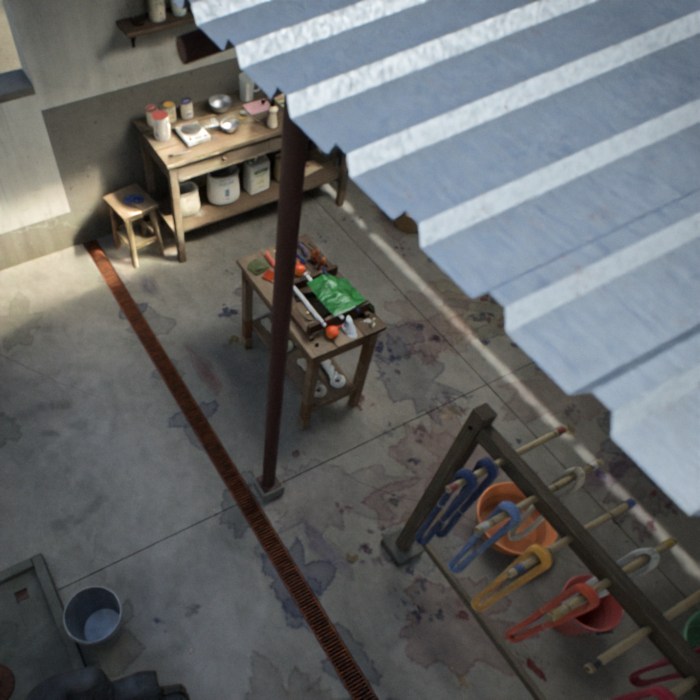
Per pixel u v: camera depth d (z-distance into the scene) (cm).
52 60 363.1
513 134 102.3
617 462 375.4
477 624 323.2
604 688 307.0
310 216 492.6
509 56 113.4
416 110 107.0
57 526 350.7
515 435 385.1
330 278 332.7
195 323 432.0
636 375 74.2
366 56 110.6
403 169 99.5
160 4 354.2
